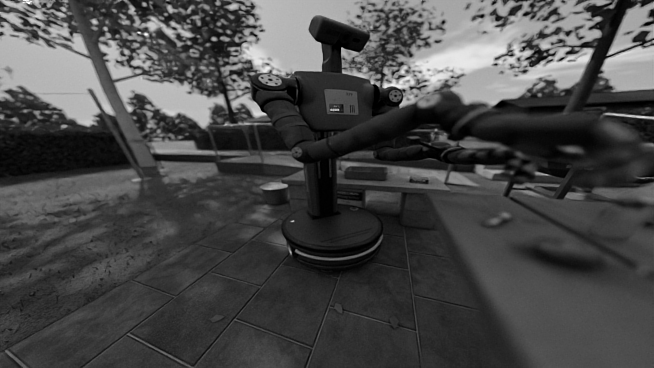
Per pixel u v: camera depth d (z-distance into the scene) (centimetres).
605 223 20.7
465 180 239.5
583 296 14.0
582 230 23.2
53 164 371.0
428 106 26.7
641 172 16.0
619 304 13.3
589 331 11.6
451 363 50.5
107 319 64.9
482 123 22.1
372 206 161.2
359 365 50.5
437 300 69.8
